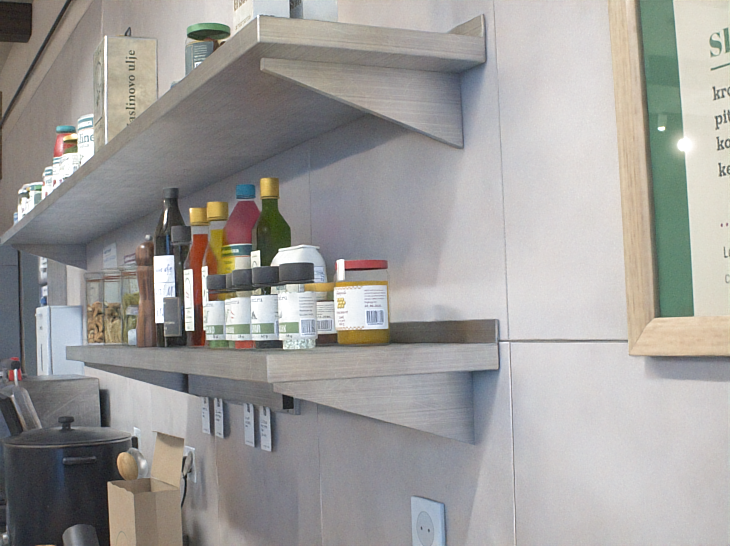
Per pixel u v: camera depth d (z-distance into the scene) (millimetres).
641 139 995
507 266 1254
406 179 1485
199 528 2471
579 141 1121
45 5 4663
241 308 1300
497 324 1271
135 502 1880
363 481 1632
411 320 1479
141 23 2931
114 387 3314
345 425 1689
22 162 5387
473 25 1300
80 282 3834
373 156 1580
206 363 1347
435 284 1415
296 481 1889
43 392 3284
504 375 1265
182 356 1451
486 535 1306
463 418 1318
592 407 1111
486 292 1299
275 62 1229
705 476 955
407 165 1482
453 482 1379
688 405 976
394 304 1526
